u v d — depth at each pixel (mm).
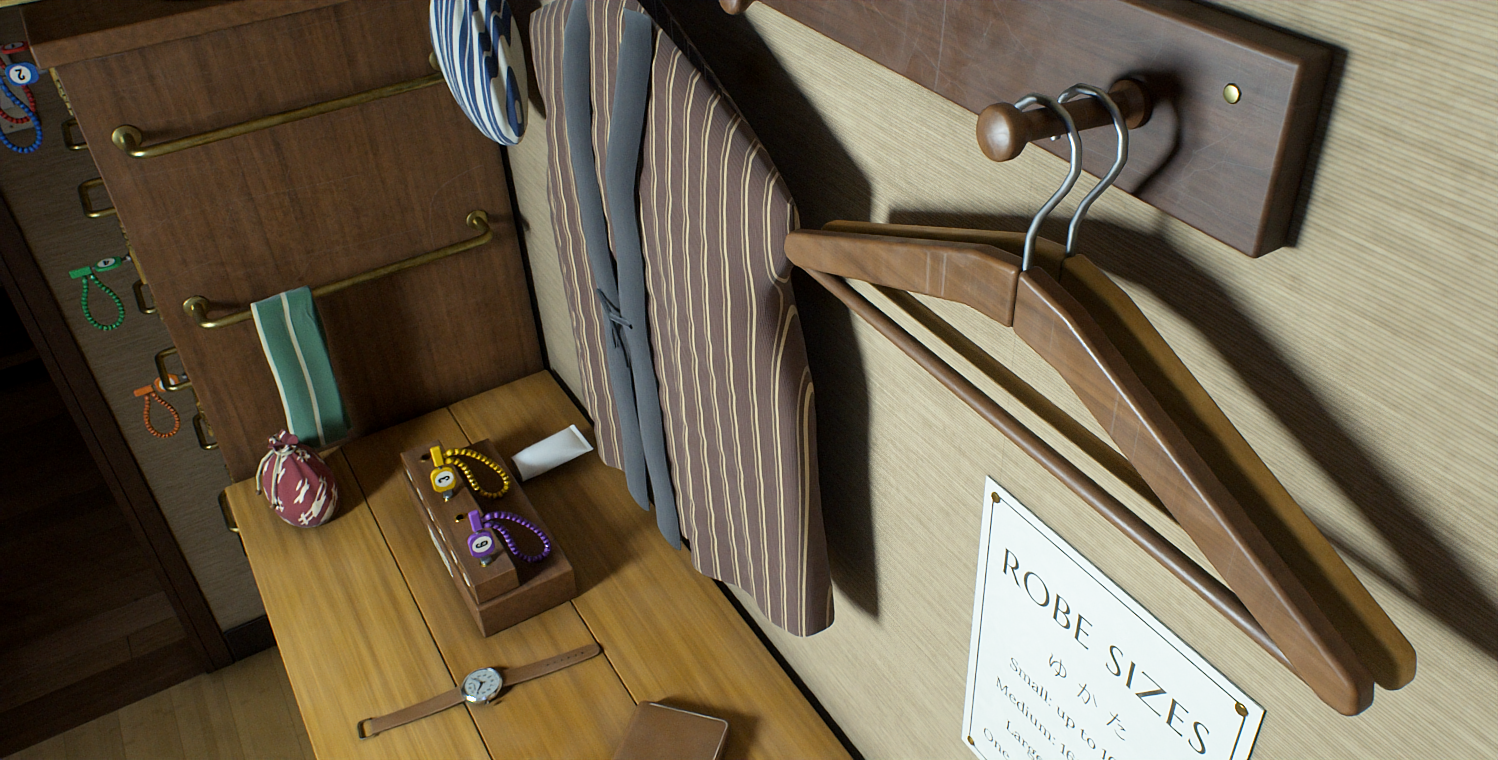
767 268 706
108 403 1924
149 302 1875
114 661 2336
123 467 1985
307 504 1277
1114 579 618
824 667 1047
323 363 1304
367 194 1293
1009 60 519
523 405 1469
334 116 1231
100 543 2614
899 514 810
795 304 760
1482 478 408
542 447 1349
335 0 1167
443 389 1476
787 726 1063
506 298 1455
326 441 1352
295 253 1285
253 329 1305
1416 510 437
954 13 541
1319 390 456
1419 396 418
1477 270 383
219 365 1306
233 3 1121
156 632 2392
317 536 1298
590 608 1191
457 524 1197
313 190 1260
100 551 2593
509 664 1139
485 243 1338
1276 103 406
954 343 590
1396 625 464
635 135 756
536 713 1090
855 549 896
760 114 781
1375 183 404
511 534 1221
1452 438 413
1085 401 473
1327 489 470
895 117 644
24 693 2283
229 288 1267
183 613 2195
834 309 787
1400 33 377
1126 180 482
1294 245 442
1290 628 416
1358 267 422
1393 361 423
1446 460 418
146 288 1861
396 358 1418
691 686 1105
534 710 1093
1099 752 688
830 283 633
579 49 801
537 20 910
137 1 1138
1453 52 365
